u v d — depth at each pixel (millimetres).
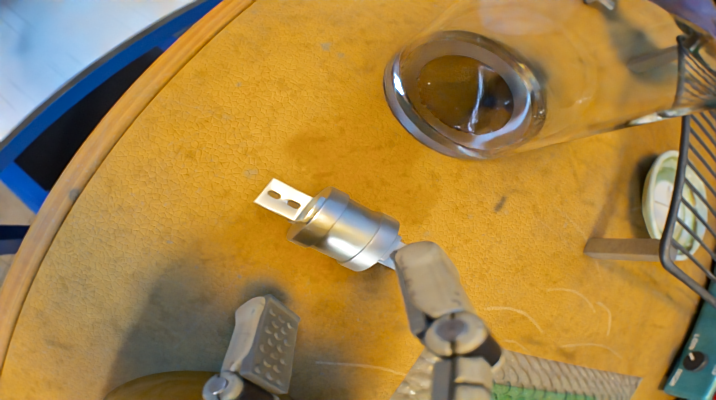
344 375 162
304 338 158
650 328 232
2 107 244
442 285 86
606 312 215
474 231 186
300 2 170
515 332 190
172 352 141
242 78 159
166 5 295
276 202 142
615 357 218
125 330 136
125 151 142
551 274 200
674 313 245
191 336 144
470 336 67
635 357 226
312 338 159
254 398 83
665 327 240
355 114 173
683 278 155
